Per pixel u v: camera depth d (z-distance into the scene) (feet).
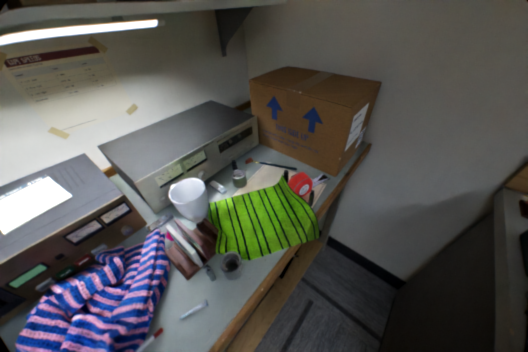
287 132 2.201
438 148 2.179
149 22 1.479
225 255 1.367
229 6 1.756
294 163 2.302
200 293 1.317
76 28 1.222
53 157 1.903
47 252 1.215
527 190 1.844
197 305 1.266
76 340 1.107
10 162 1.711
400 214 2.926
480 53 1.646
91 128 2.028
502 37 1.534
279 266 1.435
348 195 3.375
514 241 1.528
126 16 1.368
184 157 1.759
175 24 2.228
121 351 1.061
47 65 1.647
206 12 2.430
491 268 1.650
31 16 0.999
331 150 1.954
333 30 2.213
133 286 1.254
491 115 1.795
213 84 2.912
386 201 2.960
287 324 3.460
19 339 1.010
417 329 2.278
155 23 1.514
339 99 1.688
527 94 1.604
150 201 1.673
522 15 1.412
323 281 3.960
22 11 0.969
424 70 1.912
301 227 1.659
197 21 2.392
